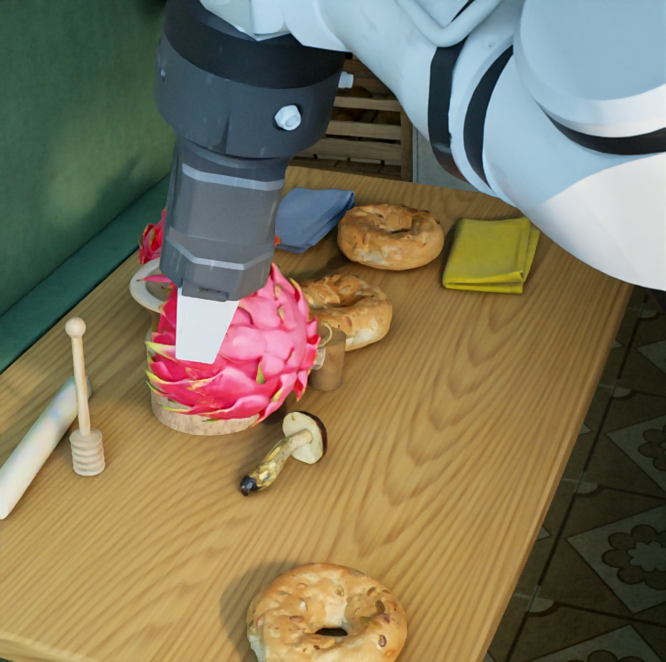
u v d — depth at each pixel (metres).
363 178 1.251
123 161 1.223
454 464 0.858
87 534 0.836
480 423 0.894
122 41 1.185
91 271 1.139
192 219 0.684
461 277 1.051
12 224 1.082
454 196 1.201
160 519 0.842
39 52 1.072
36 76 1.075
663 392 2.291
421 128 0.469
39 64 1.076
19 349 1.040
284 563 0.793
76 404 0.940
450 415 0.906
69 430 0.938
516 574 0.768
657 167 0.363
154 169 1.278
